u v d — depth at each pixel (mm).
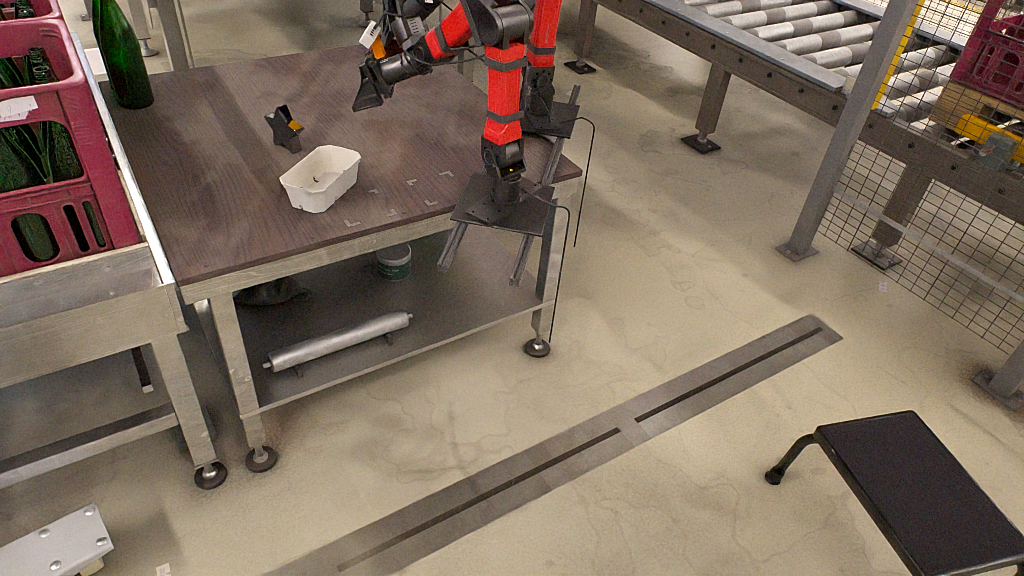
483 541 1615
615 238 2603
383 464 1757
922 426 1675
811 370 2136
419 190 1571
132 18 3413
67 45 1179
